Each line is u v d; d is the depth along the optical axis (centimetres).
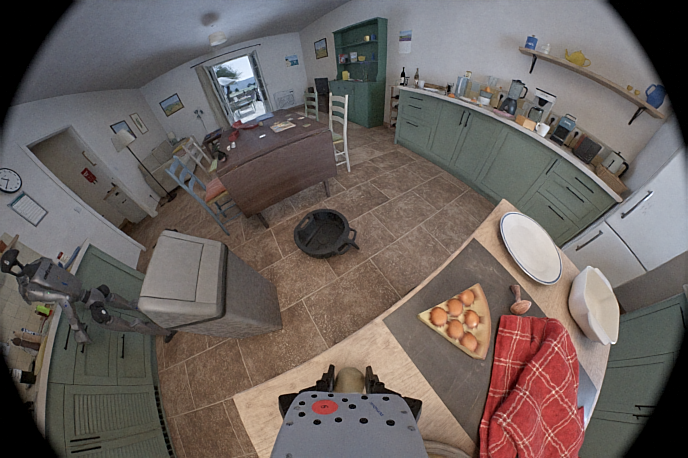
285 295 114.1
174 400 63.6
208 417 61.3
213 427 57.5
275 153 100.0
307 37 280.9
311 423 7.1
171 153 283.5
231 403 69.6
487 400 13.0
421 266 117.2
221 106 315.2
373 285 113.2
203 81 263.2
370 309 103.8
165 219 193.4
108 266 69.3
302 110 439.7
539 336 14.8
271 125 130.3
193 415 60.0
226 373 81.5
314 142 109.3
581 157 50.6
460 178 172.2
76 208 59.9
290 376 19.2
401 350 20.2
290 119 131.5
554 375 9.1
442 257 119.2
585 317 11.9
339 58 241.6
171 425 51.0
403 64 174.2
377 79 211.7
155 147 238.4
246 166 94.7
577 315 13.6
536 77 62.0
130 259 127.0
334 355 20.8
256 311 75.1
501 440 8.0
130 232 195.4
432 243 127.5
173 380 72.9
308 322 102.1
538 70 56.4
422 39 125.7
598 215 47.4
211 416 62.1
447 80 142.9
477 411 12.7
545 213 92.6
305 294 113.7
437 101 136.3
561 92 50.5
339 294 111.8
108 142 106.8
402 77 181.6
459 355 18.2
